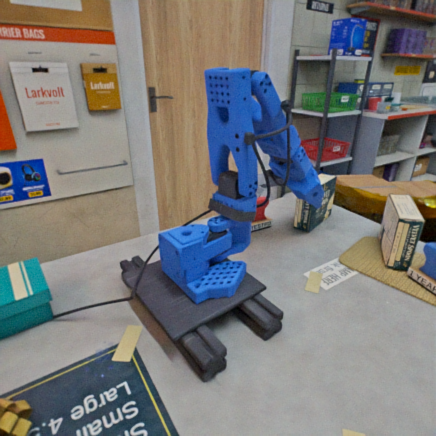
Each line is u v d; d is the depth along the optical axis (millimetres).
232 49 2150
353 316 395
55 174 1730
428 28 3174
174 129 2131
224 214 388
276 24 2181
